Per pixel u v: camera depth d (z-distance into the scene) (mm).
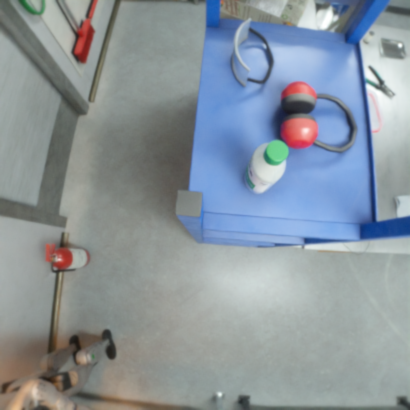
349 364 1669
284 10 909
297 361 1679
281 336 1715
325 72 650
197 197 376
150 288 1779
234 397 1631
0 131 1218
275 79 644
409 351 1680
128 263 1812
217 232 915
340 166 599
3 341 1226
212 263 1815
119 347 1695
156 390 1639
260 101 630
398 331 1710
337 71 652
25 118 1398
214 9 618
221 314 1746
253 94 634
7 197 1315
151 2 2277
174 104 2053
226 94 634
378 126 1108
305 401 1622
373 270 1801
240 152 604
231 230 569
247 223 572
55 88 1656
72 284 1778
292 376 1658
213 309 1753
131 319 1735
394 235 451
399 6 2175
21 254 1373
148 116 2032
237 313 1747
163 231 1857
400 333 1707
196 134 612
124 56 2149
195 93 2074
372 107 1137
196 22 2224
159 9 2258
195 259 1820
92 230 1856
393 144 1145
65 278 1786
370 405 1609
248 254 1827
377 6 546
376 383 1639
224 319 1739
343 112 627
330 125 619
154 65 2128
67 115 1855
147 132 2005
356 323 1727
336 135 614
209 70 648
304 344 1702
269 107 627
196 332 1721
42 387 828
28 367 1431
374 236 513
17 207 1314
